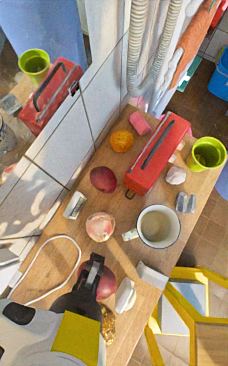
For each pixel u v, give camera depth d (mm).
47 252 521
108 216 478
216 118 1533
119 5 306
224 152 500
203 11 539
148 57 583
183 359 1175
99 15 274
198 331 449
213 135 1500
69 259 518
